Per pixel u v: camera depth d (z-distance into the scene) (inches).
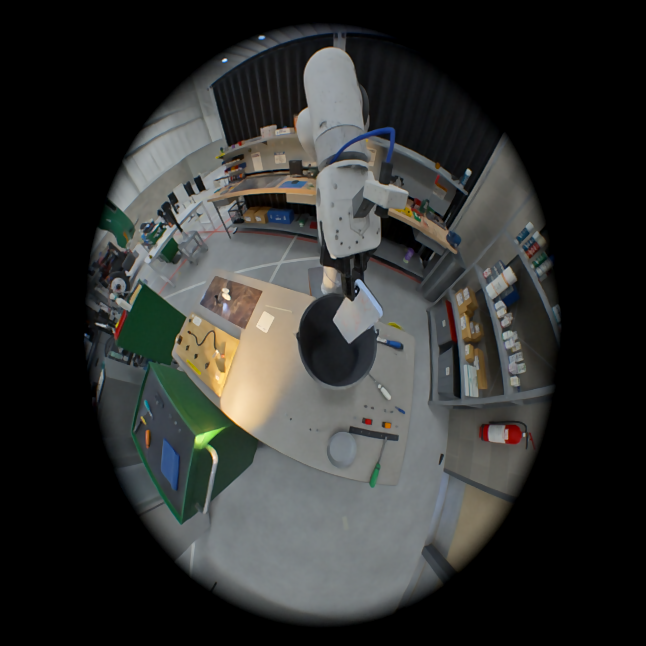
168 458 9.89
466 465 24.49
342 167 4.41
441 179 35.27
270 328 28.17
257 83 22.09
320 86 2.26
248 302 30.45
